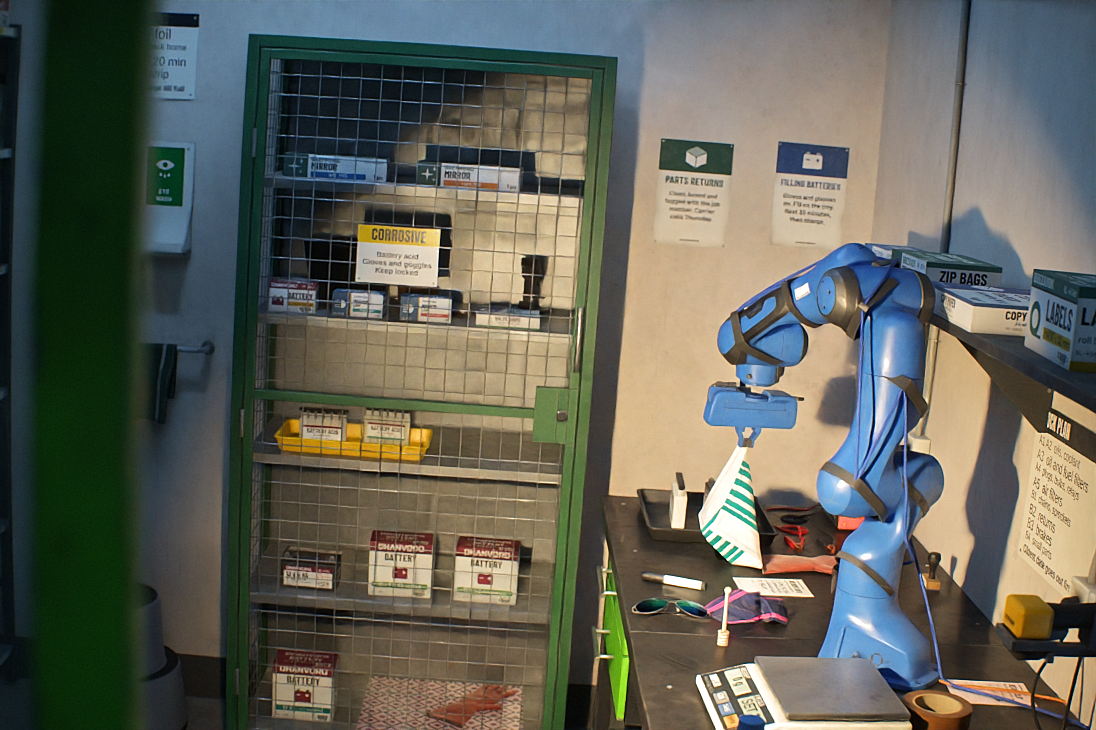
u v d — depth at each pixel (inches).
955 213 126.26
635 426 160.43
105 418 19.51
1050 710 90.69
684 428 160.56
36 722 20.31
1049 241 102.37
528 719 145.82
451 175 139.47
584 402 139.78
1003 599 106.52
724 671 91.74
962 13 124.02
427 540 147.76
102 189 18.97
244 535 141.46
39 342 19.32
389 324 139.84
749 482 117.09
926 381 129.71
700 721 86.83
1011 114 112.10
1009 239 111.32
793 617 107.11
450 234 155.99
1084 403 71.48
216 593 163.03
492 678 164.79
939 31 133.72
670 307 158.22
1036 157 105.91
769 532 127.14
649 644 99.64
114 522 19.77
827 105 154.69
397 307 149.90
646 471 161.33
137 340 19.62
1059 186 100.81
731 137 155.14
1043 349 82.90
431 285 137.66
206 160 154.61
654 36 153.16
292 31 152.40
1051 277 82.37
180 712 154.20
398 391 158.84
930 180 134.83
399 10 152.24
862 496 92.74
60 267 19.14
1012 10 112.52
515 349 158.26
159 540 161.85
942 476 96.52
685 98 154.35
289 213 155.30
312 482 160.45
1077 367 77.93
